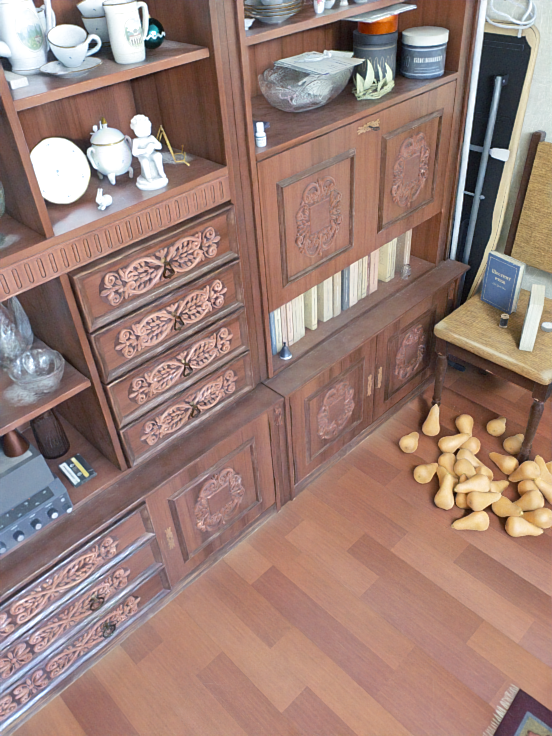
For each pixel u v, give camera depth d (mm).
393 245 2230
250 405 1848
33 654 1600
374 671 1755
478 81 2178
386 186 1940
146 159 1338
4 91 1054
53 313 1421
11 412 1387
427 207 2164
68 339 1433
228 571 2034
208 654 1823
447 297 2413
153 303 1460
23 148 1116
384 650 1799
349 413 2245
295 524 2161
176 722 1683
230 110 1409
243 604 1939
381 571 1998
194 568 1975
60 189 1317
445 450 2329
